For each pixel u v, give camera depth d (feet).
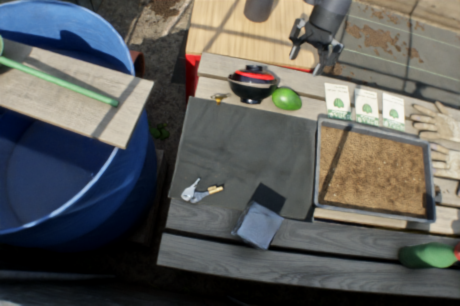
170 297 3.493
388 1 6.917
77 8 2.383
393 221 2.594
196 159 2.594
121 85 2.088
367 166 2.625
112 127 1.969
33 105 1.958
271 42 3.410
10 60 1.868
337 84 3.059
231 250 2.362
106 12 6.005
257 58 3.303
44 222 1.784
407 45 6.672
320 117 2.890
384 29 6.757
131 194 2.744
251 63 3.023
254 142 2.711
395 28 6.822
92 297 3.492
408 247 2.396
